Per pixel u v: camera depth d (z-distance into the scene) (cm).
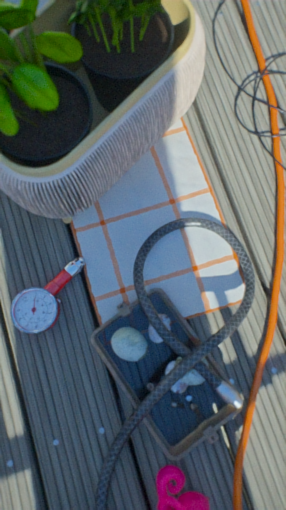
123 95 47.7
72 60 40.9
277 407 51.9
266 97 61.0
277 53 62.5
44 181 40.4
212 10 64.0
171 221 55.5
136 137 45.3
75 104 44.2
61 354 52.9
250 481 50.1
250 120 60.2
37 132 43.5
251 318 54.2
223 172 58.6
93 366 52.6
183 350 47.4
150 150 58.9
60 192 41.8
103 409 51.6
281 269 54.7
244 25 64.5
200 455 50.6
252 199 57.7
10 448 50.5
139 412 46.7
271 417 51.7
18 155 41.4
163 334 47.9
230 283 54.9
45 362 52.7
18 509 49.2
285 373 52.8
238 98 60.9
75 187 43.2
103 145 41.5
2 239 56.0
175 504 41.6
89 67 43.6
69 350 53.0
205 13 63.9
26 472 50.0
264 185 58.1
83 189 43.4
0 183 43.0
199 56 44.5
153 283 54.8
